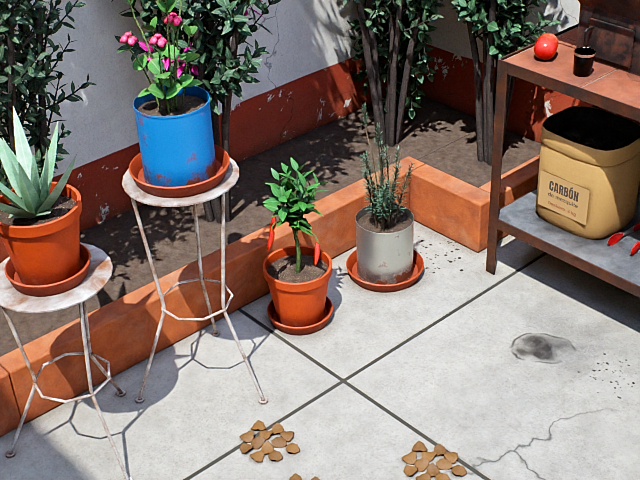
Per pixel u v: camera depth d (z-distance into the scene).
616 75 2.414
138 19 2.713
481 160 3.098
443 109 3.407
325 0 3.141
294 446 2.289
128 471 2.256
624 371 2.472
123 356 2.521
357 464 2.249
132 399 2.455
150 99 2.173
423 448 2.270
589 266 2.548
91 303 2.565
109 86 2.733
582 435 2.296
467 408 2.385
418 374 2.493
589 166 2.522
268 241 2.507
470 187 2.914
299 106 3.241
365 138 3.254
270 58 3.081
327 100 3.315
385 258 2.741
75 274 2.065
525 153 3.133
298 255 2.588
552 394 2.414
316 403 2.419
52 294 2.024
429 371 2.500
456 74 3.344
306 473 2.232
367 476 2.218
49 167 2.003
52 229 1.945
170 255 2.734
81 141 2.740
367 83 3.282
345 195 2.903
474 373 2.488
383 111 3.167
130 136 2.843
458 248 2.946
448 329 2.635
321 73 3.250
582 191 2.561
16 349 2.373
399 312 2.703
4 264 2.128
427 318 2.677
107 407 2.434
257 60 2.498
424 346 2.581
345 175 3.060
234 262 2.657
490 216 2.746
